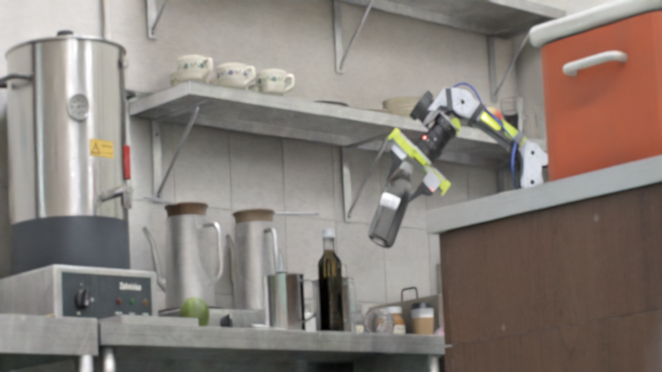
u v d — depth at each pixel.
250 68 4.367
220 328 3.718
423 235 5.115
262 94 4.363
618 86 2.548
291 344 3.861
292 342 3.864
